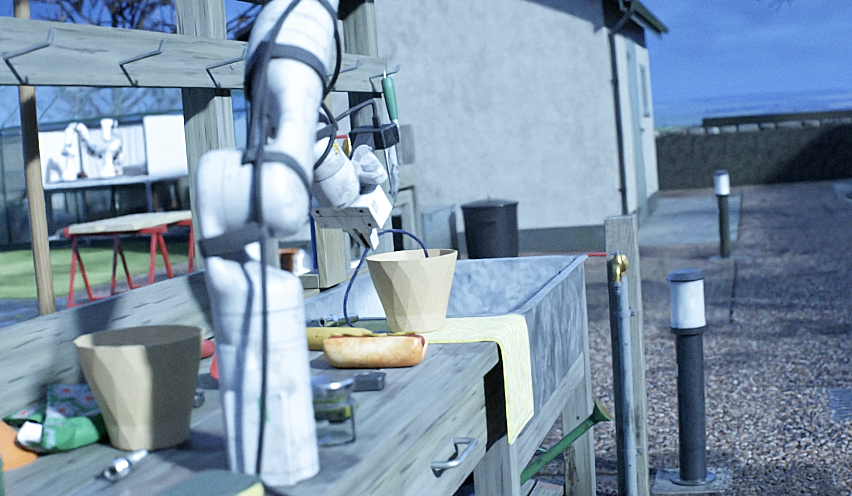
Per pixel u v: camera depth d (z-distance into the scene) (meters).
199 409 1.485
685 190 17.422
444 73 11.013
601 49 10.574
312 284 2.561
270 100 1.214
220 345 1.138
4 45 1.464
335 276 2.597
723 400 4.643
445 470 1.608
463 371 1.614
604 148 10.630
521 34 10.777
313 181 1.728
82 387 1.409
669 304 7.199
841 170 16.898
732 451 3.913
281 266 9.915
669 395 4.847
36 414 1.394
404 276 1.887
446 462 1.535
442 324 1.941
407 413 1.389
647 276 8.542
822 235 10.017
